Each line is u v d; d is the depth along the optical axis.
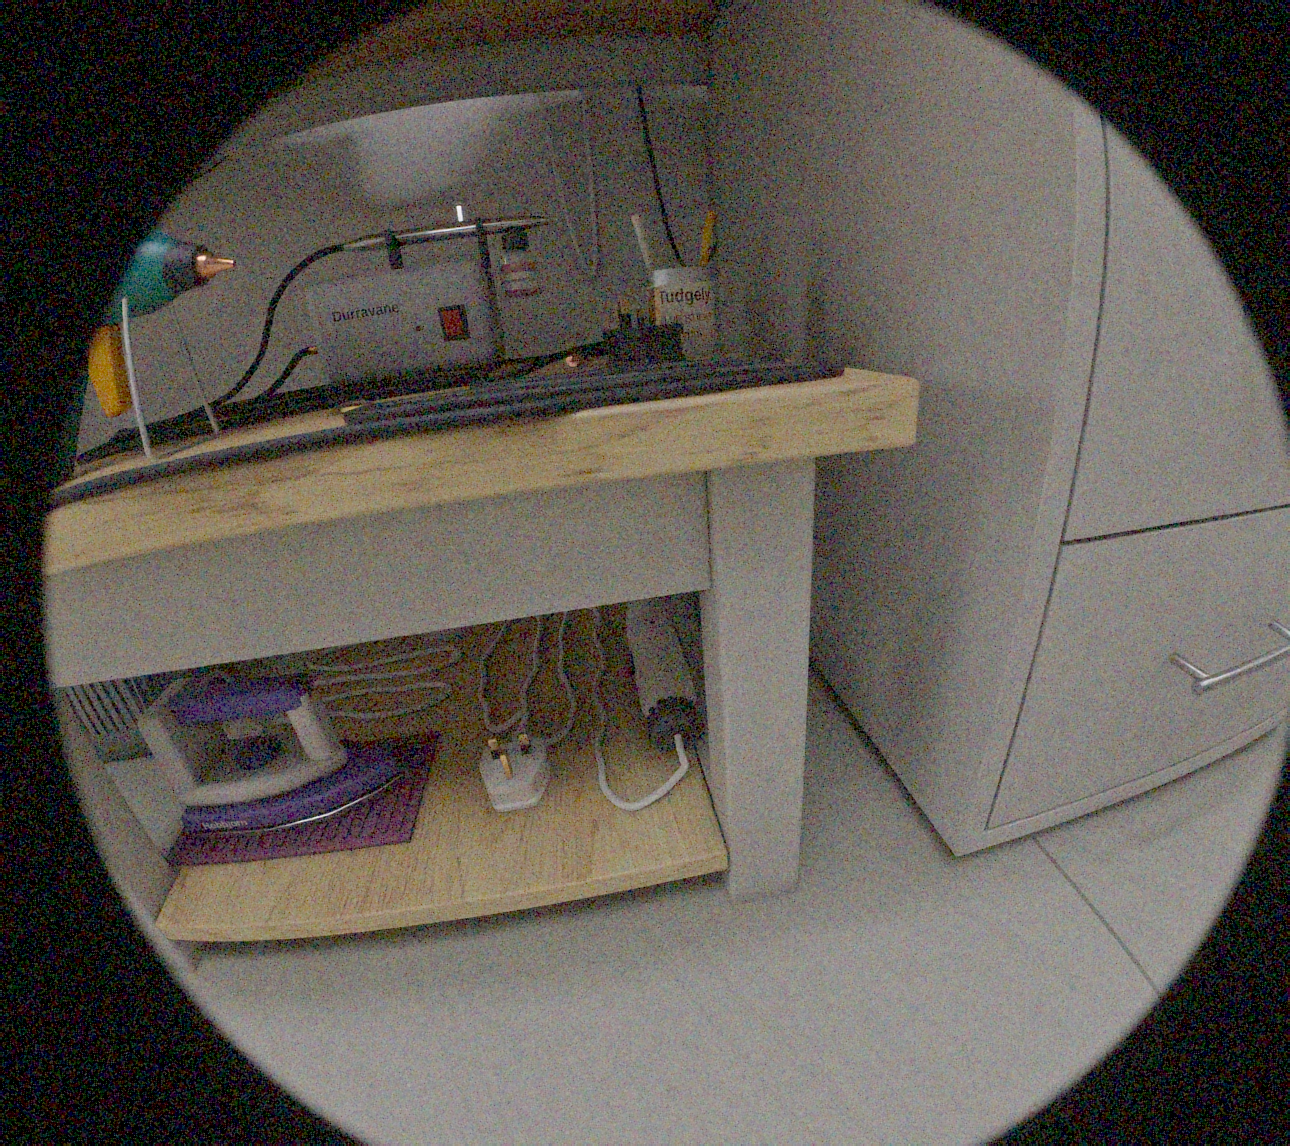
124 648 0.231
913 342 0.335
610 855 0.351
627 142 0.711
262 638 0.243
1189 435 0.256
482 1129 0.253
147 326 0.674
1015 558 0.279
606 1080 0.278
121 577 0.217
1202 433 0.257
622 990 0.326
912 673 0.399
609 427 0.195
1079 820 0.401
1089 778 0.363
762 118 0.487
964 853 0.367
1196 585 0.304
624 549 0.258
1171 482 0.266
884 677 0.443
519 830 0.374
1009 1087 0.246
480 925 0.371
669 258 0.786
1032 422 0.252
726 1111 0.260
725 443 0.205
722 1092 0.269
